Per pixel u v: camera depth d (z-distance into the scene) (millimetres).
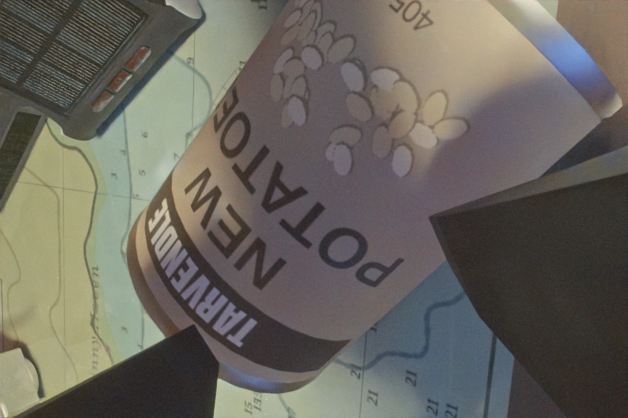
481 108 97
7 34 193
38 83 212
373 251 115
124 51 210
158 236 135
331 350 141
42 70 208
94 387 68
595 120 109
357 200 109
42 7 188
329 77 104
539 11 88
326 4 105
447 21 92
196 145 134
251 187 116
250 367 135
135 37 206
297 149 109
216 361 100
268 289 122
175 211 131
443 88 96
